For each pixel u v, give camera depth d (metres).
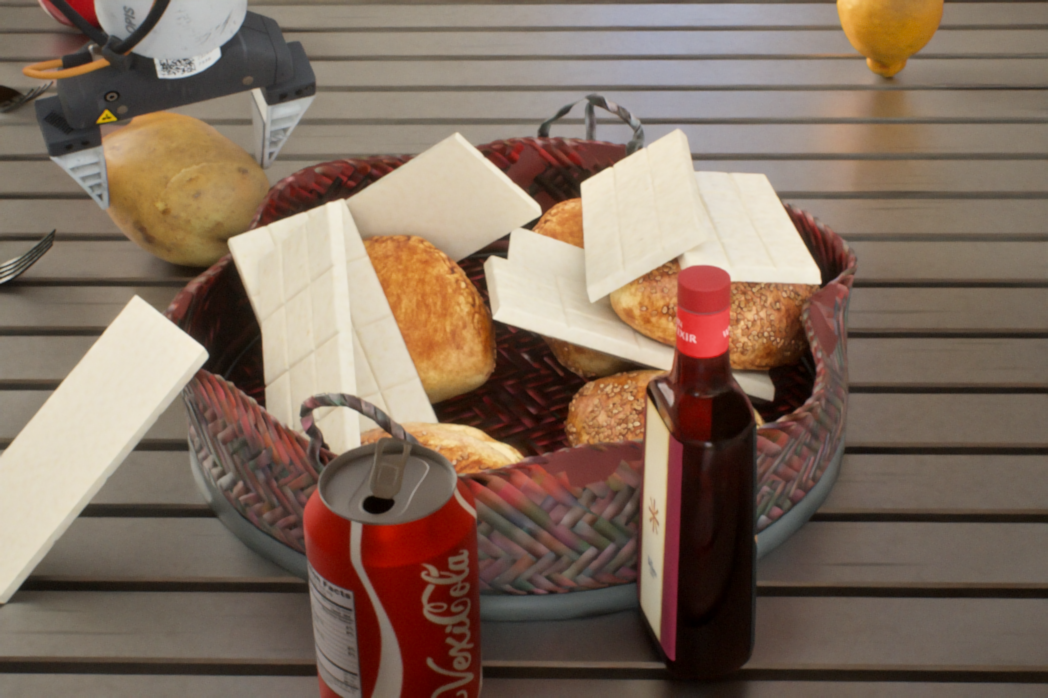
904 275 1.047
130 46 0.887
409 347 0.903
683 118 1.233
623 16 1.390
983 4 1.397
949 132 1.206
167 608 0.808
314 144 1.208
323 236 0.866
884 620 0.793
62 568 0.833
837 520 0.864
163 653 0.783
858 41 1.254
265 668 0.780
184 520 0.862
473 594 0.714
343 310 0.844
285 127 1.035
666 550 0.734
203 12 0.886
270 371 0.874
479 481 0.762
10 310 1.031
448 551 0.687
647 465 0.743
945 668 0.768
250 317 0.988
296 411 0.848
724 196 0.936
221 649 0.784
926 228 1.094
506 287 0.876
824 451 0.850
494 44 1.347
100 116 0.952
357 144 1.207
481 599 0.794
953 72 1.289
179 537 0.851
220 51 0.938
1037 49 1.321
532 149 1.037
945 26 1.364
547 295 0.886
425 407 0.882
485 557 0.780
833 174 1.157
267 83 0.982
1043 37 1.340
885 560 0.828
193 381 0.838
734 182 0.959
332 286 0.849
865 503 0.864
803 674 0.771
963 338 0.999
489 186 0.912
